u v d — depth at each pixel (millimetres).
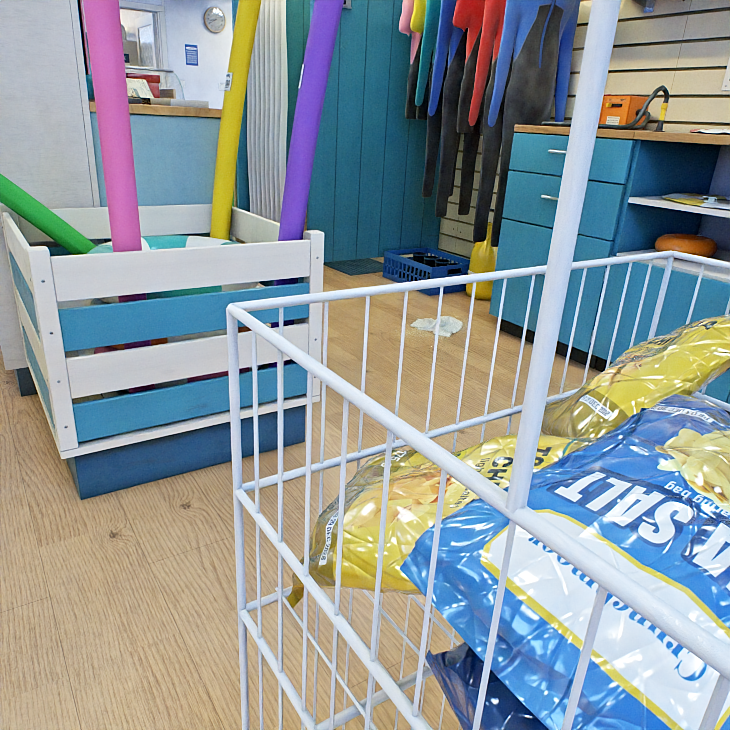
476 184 3519
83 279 1276
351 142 3299
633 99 2456
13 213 1712
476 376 2325
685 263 2112
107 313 1328
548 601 259
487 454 459
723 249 2409
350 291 498
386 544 419
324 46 1354
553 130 2347
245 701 603
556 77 2778
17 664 1040
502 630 264
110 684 1013
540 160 2423
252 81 3726
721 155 2356
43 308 1251
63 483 1540
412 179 3602
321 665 1068
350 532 442
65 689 1000
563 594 259
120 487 1522
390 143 3434
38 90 1709
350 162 3339
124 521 1411
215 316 1468
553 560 273
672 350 574
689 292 2011
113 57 1140
